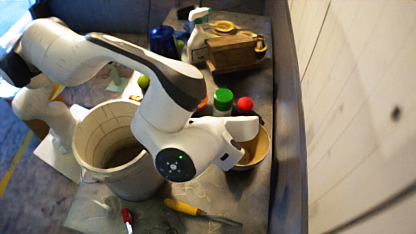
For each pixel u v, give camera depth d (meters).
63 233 1.443
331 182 0.342
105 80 2.363
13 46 0.424
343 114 0.337
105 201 0.731
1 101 2.220
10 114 2.102
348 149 0.305
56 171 1.737
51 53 0.397
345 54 0.347
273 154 0.866
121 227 0.681
